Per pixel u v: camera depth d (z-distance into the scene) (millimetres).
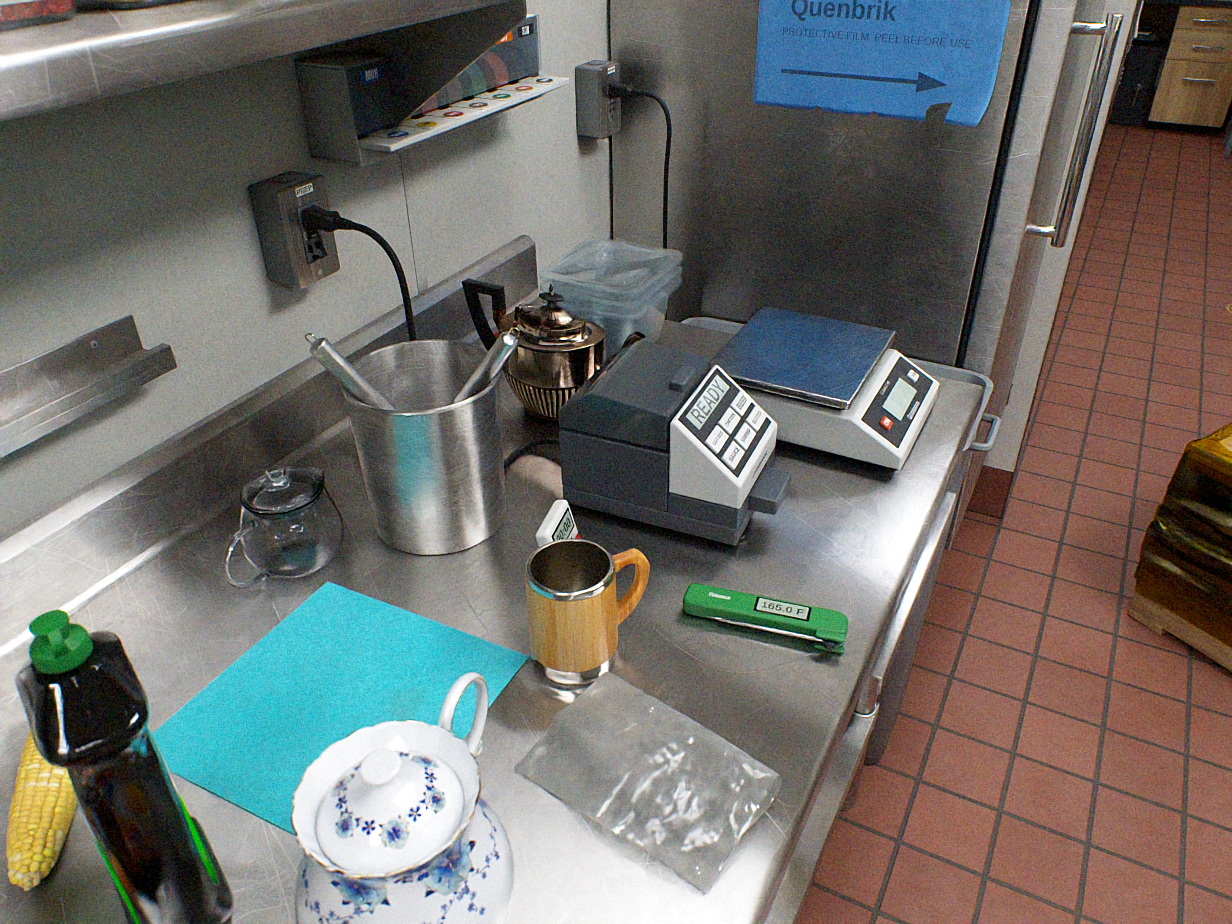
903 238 1592
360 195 1225
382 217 1272
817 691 857
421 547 1018
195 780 782
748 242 1729
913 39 1437
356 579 995
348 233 1223
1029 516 2554
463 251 1452
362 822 558
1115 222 4471
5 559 888
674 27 1600
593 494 1069
